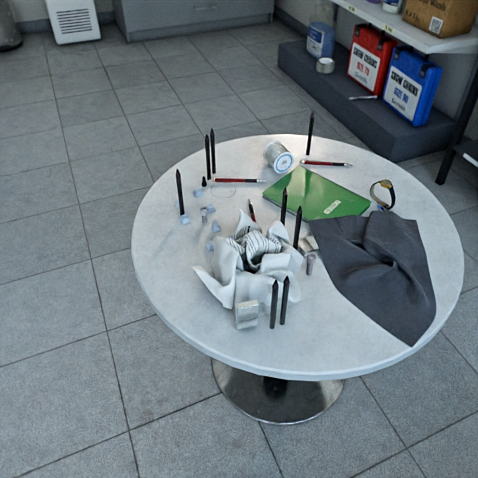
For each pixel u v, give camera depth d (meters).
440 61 2.074
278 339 0.730
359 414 1.179
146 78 2.658
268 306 0.778
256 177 1.056
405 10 1.855
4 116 2.305
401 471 1.077
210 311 0.769
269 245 0.780
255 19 3.341
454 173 1.987
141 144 2.127
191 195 1.002
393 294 0.800
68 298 1.447
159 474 1.065
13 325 1.368
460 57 1.965
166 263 0.850
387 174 1.072
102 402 1.194
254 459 1.093
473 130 2.029
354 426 1.156
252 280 0.741
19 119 2.284
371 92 2.219
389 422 1.164
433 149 2.087
